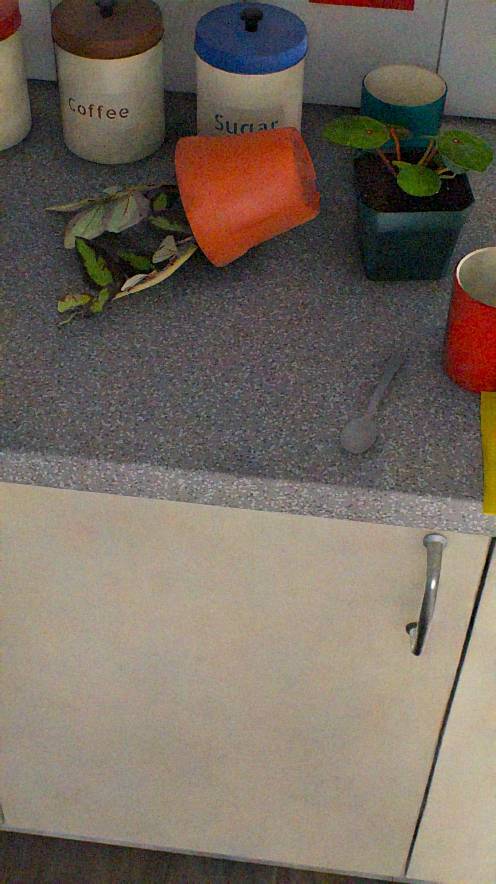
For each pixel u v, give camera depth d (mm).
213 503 978
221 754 1345
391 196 1069
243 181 1042
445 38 1249
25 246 1142
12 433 977
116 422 988
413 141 1171
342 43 1267
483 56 1258
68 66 1171
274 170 1038
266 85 1148
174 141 1268
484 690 1191
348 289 1110
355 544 1055
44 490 1056
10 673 1278
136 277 1065
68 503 1064
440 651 1153
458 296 969
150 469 958
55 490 1054
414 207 1056
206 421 991
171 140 1269
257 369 1034
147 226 1167
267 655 1195
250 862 1673
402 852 1459
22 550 1122
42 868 1662
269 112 1169
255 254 1142
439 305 1097
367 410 991
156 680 1253
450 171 1100
